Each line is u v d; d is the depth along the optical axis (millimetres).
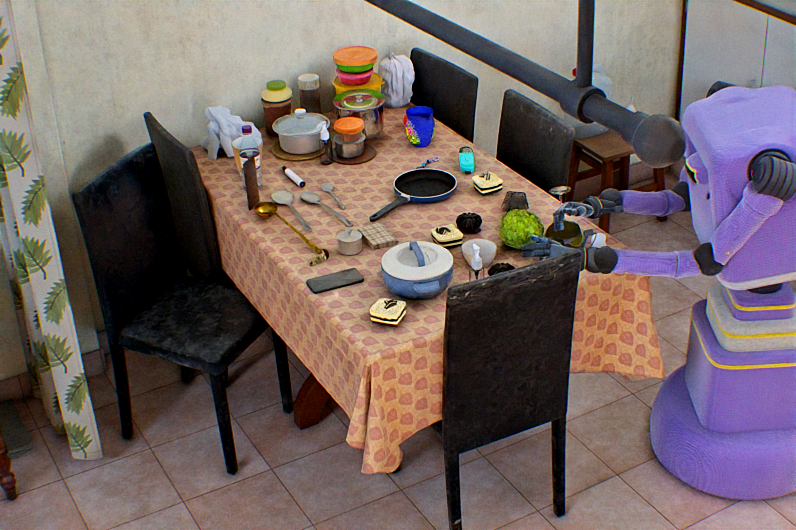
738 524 3527
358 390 3105
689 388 3787
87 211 3560
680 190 3585
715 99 3387
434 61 4333
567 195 5160
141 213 3783
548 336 3235
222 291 3920
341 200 3793
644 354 3489
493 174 3813
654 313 4523
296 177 3895
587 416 4009
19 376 4160
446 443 3281
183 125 4197
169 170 3965
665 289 4664
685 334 4395
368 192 3832
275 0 4162
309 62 4339
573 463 3807
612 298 3416
